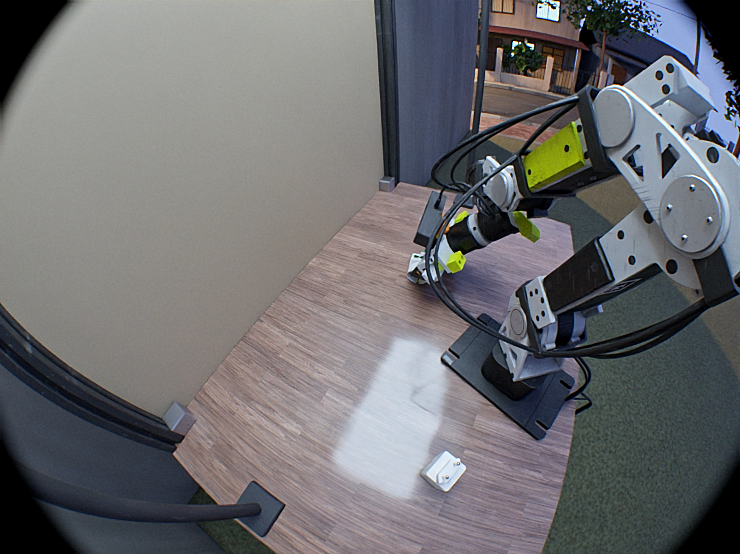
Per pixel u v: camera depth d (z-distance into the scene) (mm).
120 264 226
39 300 134
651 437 705
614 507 556
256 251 436
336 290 529
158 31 156
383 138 711
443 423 338
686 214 76
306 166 480
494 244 598
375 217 701
